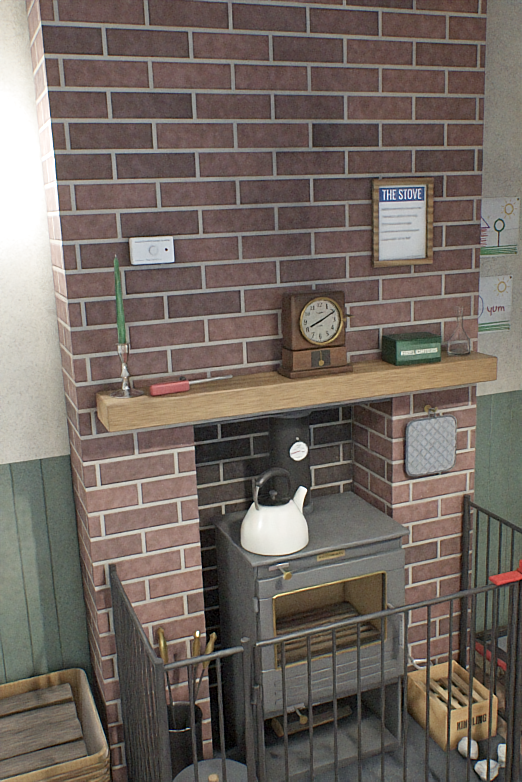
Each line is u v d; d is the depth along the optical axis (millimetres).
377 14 2192
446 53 2294
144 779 2104
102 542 2210
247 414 2295
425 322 2456
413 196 2347
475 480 3014
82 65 1937
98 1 1921
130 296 2098
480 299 2851
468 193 2418
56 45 1906
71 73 1932
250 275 2211
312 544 2241
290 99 2149
